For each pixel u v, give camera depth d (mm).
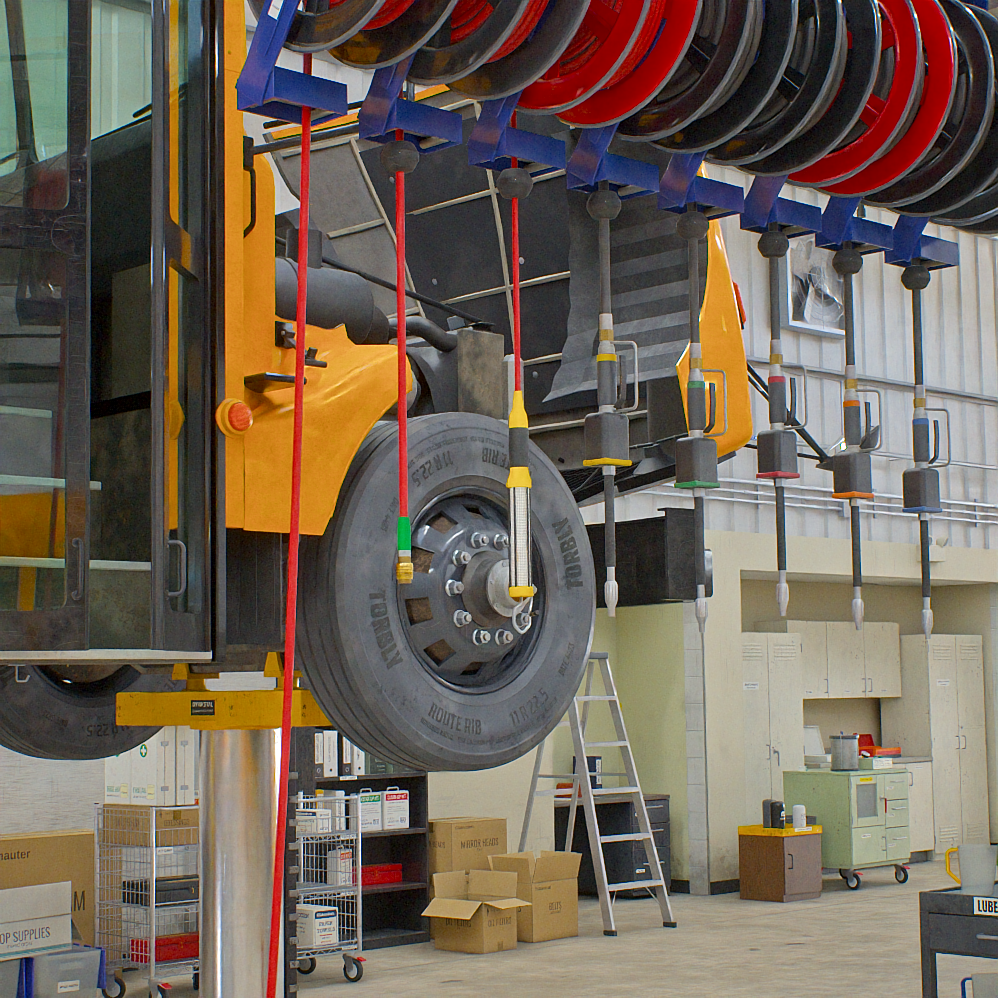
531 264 7710
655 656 15232
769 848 14268
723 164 4306
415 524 5491
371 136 3821
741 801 15051
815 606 17369
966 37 4567
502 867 12309
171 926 10446
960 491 17487
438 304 6552
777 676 16076
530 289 7726
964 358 17700
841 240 4755
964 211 4884
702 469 4319
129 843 10003
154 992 9773
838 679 16932
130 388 5354
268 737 6301
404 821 12300
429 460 5515
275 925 3463
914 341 4987
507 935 11820
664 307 6546
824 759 16456
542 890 12232
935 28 4437
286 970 6411
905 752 17535
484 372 6682
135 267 5368
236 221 5012
